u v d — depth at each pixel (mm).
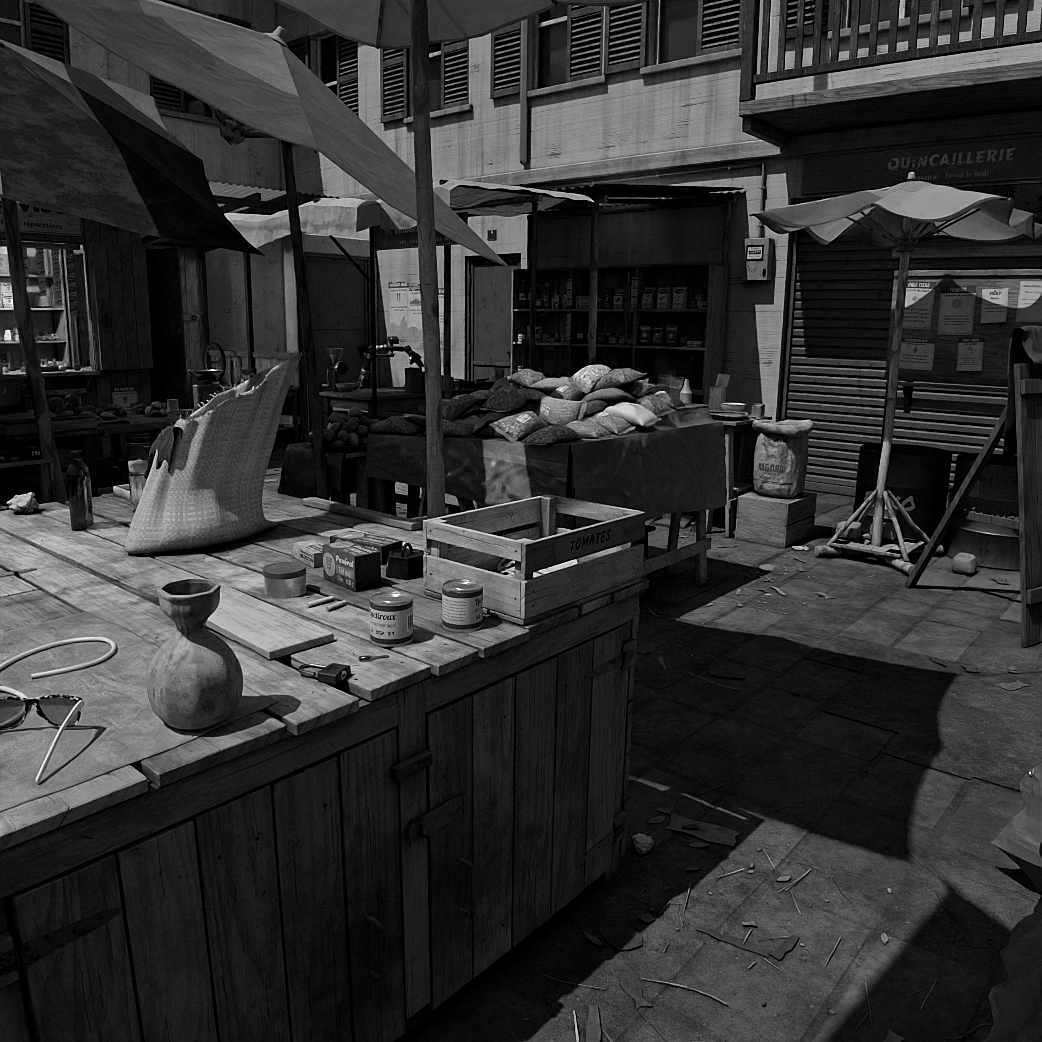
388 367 10171
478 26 2666
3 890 920
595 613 1763
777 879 2036
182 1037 1132
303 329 3908
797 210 4517
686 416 4114
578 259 8151
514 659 1577
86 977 1010
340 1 2617
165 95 9701
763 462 5287
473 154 8791
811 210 4510
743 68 5995
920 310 5365
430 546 1747
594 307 5812
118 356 7481
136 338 7581
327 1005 1340
